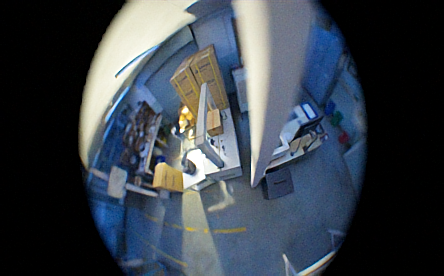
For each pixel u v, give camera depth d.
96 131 0.577
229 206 1.662
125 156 1.574
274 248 1.013
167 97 2.749
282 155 1.050
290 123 1.212
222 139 1.515
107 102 0.593
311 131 0.784
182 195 2.084
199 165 1.663
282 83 0.130
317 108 1.782
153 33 0.546
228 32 1.698
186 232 1.611
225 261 1.148
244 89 1.809
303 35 0.065
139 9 0.149
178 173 2.168
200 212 1.766
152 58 1.533
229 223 1.504
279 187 1.007
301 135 0.869
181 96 1.592
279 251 0.949
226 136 1.512
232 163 1.276
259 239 1.192
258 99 0.179
